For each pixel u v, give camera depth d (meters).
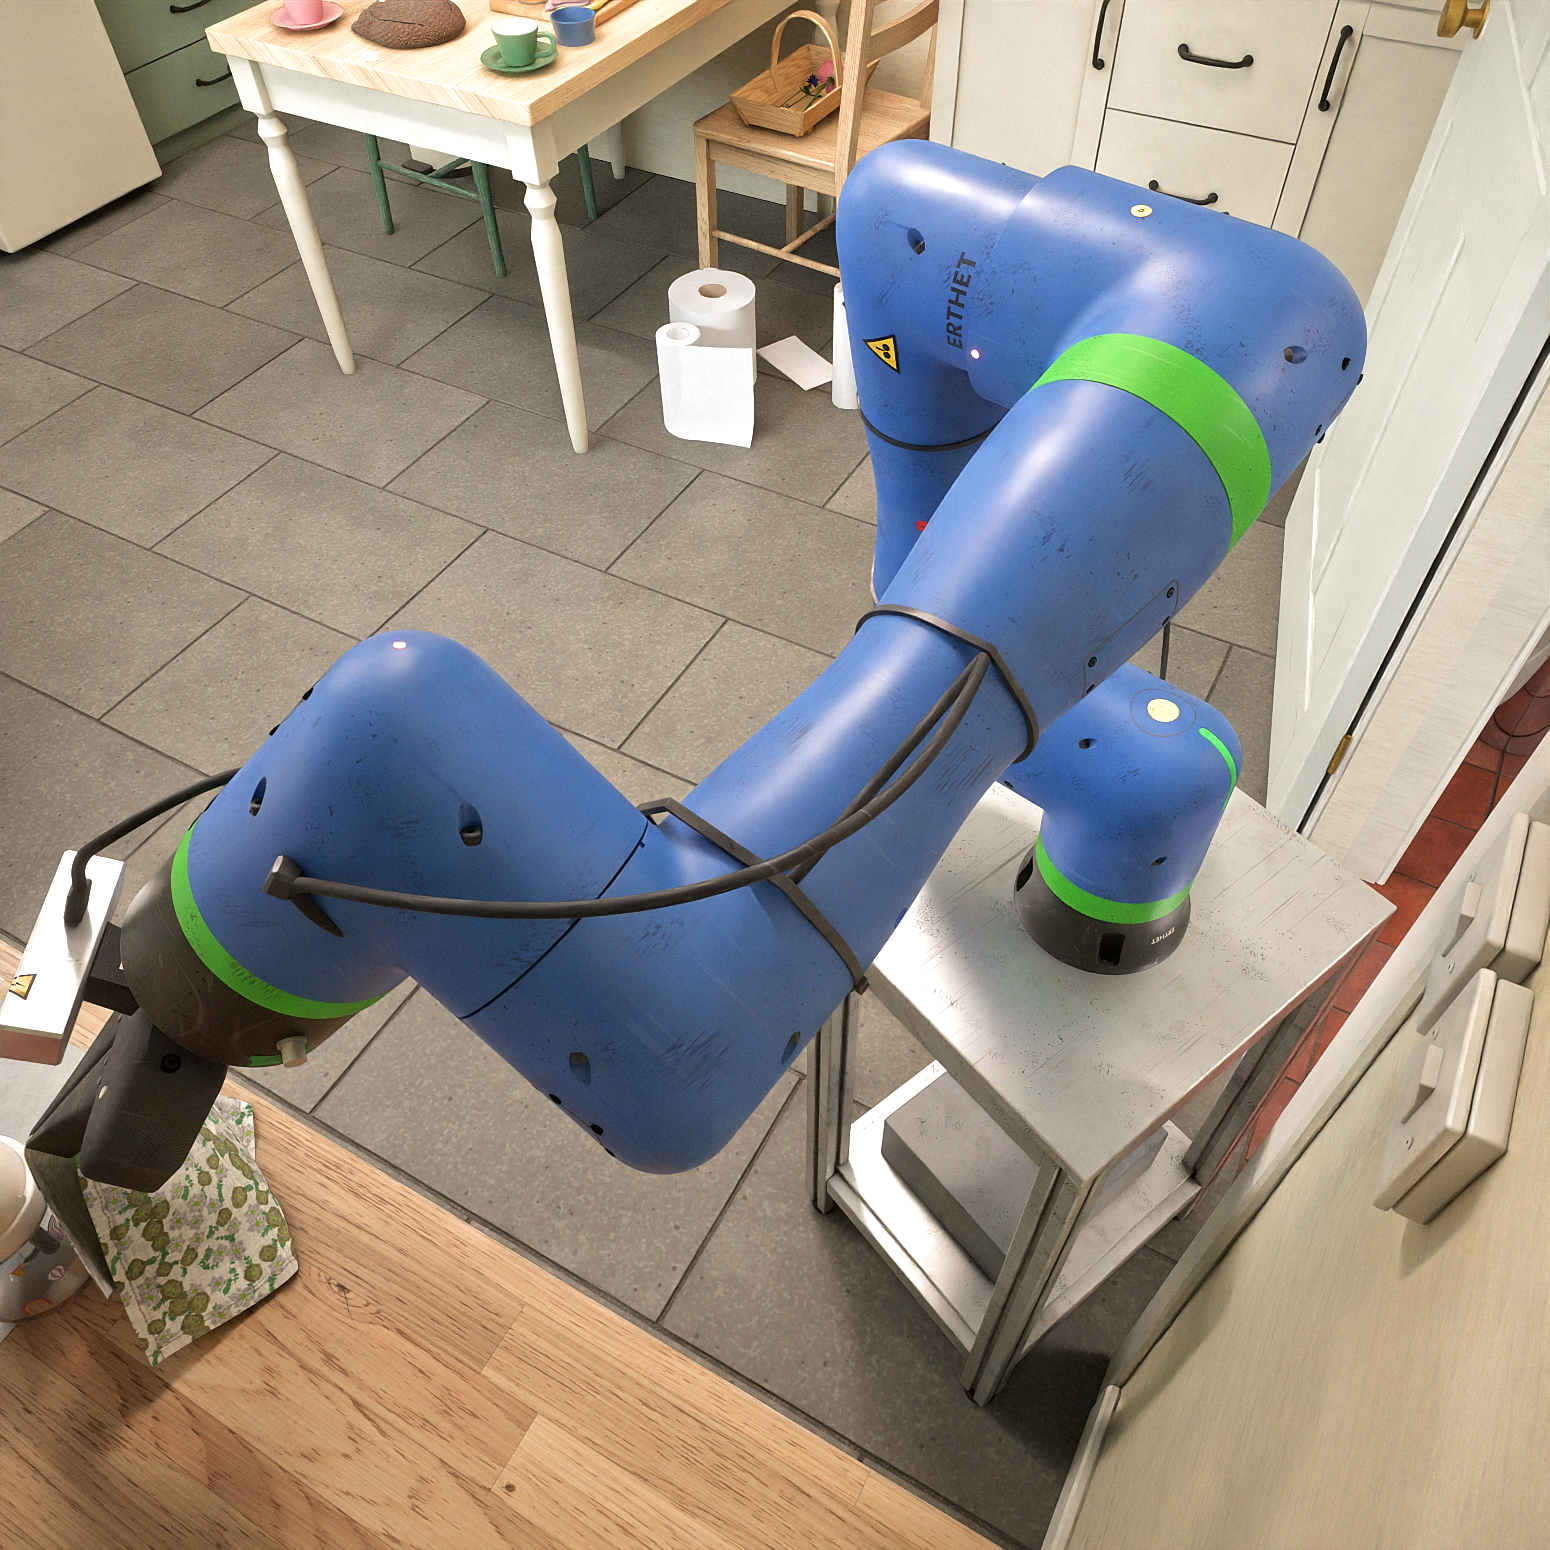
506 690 0.449
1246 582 2.483
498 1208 1.682
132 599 2.498
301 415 2.912
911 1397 1.521
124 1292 0.670
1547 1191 0.429
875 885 0.473
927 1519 0.650
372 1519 0.654
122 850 2.087
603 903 0.379
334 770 0.409
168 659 2.384
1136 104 2.512
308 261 2.790
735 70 3.355
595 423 2.873
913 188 0.647
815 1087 1.397
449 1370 0.701
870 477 2.724
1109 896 0.992
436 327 3.158
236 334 3.150
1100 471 0.518
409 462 2.785
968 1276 1.469
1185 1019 1.032
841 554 2.557
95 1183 0.643
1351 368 0.581
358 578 2.530
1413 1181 0.526
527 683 2.328
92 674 2.361
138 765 2.210
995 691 0.503
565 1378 0.697
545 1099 1.784
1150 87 2.477
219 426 2.888
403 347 3.099
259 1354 0.708
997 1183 1.438
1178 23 2.375
